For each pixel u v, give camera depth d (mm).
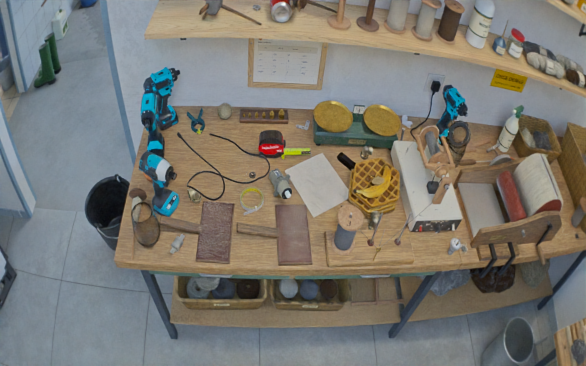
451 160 1283
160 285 1959
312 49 1409
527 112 1647
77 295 1844
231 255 1202
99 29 3287
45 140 2456
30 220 2056
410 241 1259
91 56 3053
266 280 1682
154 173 1122
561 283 1781
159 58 1405
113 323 1795
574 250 1333
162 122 1457
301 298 1781
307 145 1499
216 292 1700
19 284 1784
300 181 1391
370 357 1841
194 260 1179
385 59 1460
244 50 1412
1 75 2610
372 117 1496
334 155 1482
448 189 1341
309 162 1445
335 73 1502
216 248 1192
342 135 1465
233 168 1402
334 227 1296
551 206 1205
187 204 1295
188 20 1147
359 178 1359
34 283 1819
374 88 1558
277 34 1133
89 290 1876
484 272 1294
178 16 1159
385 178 1312
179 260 1173
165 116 1454
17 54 2467
